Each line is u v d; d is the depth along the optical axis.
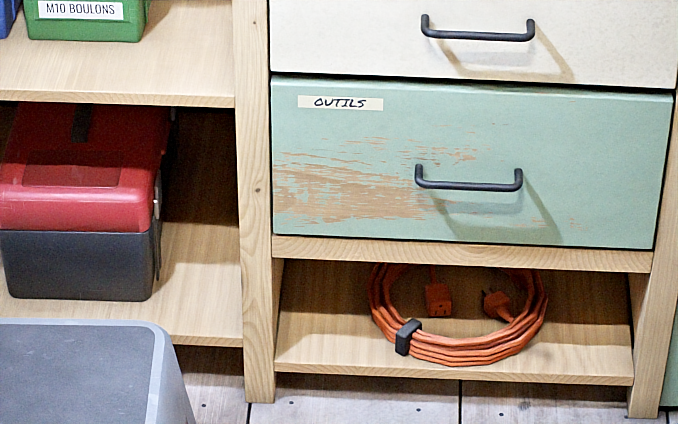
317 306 2.459
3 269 2.452
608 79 2.060
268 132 2.143
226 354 2.497
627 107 2.083
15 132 2.398
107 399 2.110
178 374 2.224
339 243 2.241
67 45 2.199
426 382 2.455
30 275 2.373
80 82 2.135
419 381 2.457
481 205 2.185
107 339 2.192
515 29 2.027
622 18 2.008
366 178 2.170
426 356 2.370
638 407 2.386
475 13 2.017
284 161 2.162
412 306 2.460
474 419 2.399
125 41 2.201
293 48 2.061
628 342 2.404
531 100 2.085
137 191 2.299
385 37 2.044
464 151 2.137
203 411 2.409
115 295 2.393
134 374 2.144
